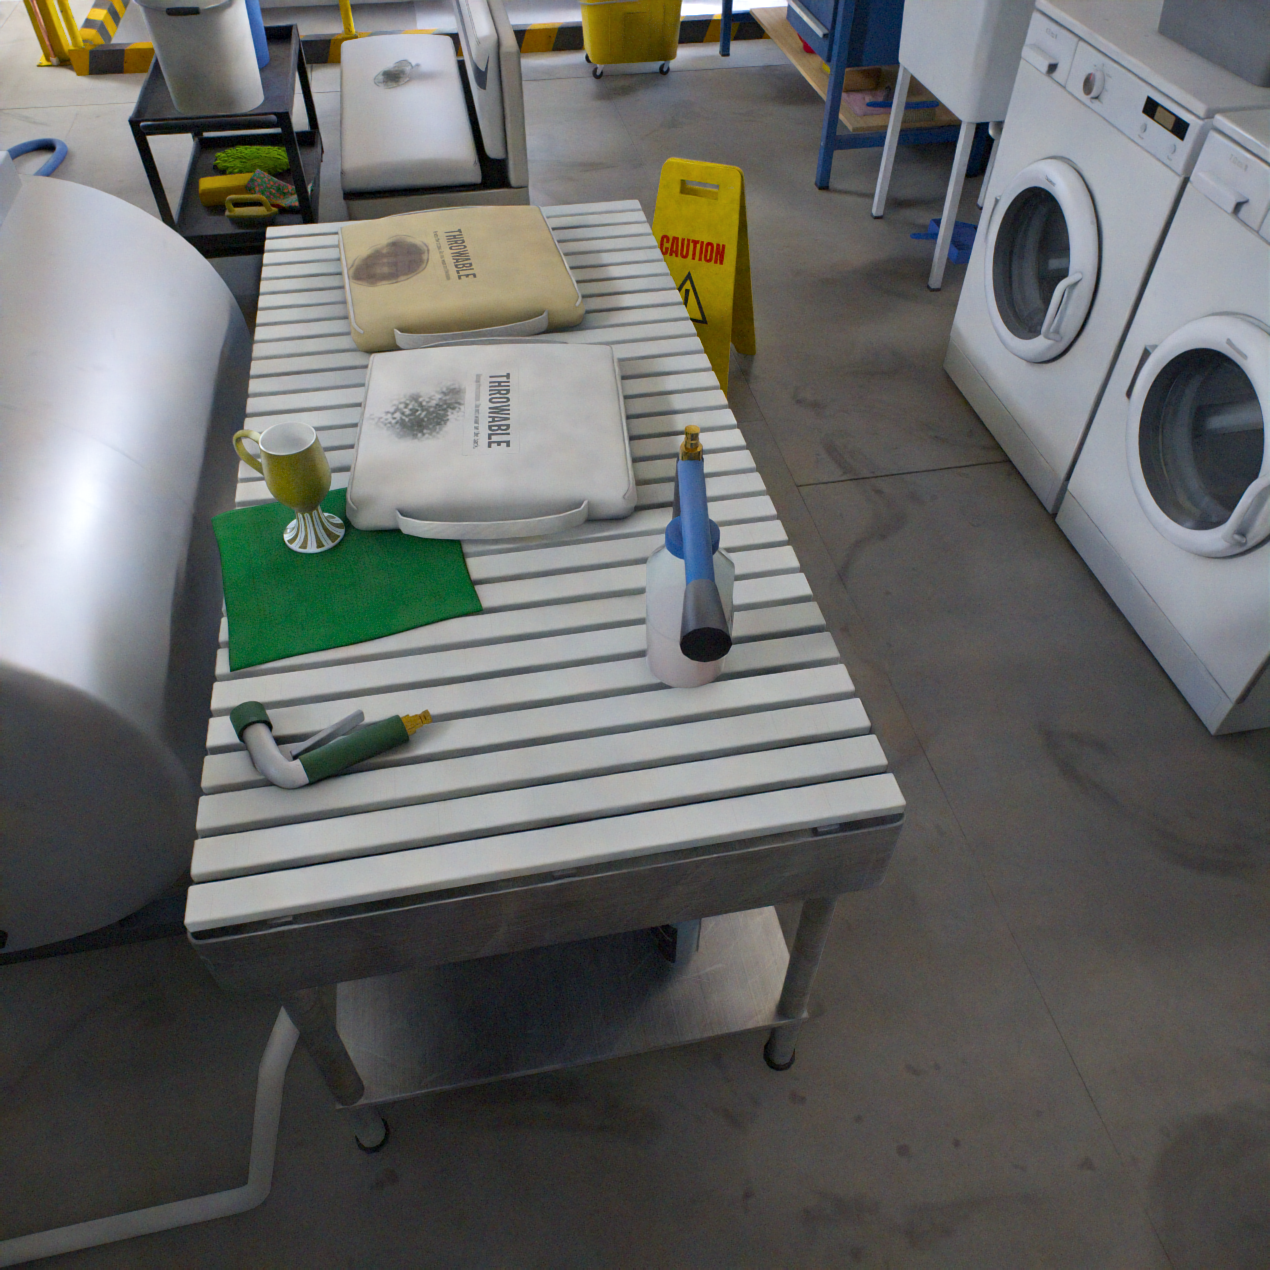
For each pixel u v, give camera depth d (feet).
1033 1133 5.157
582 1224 4.861
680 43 16.496
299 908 3.270
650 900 3.614
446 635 4.067
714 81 15.353
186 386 5.271
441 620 4.118
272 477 4.109
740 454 4.900
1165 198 6.587
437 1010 4.945
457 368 5.006
